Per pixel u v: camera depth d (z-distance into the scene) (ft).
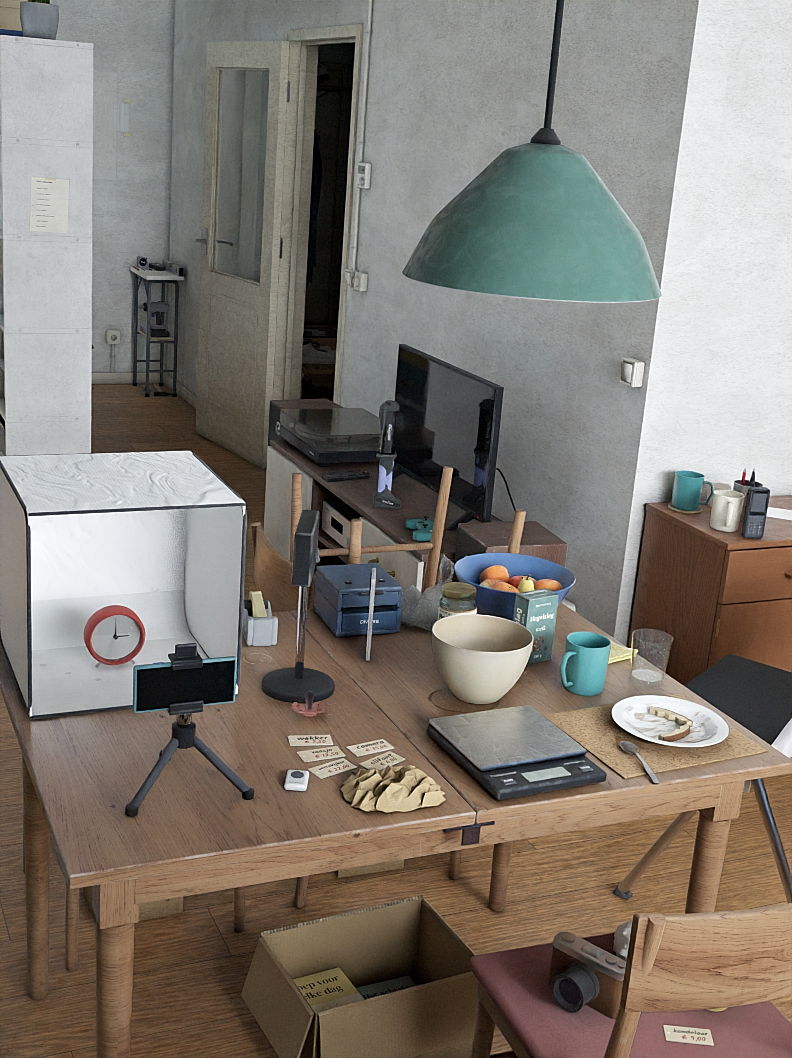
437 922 8.736
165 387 27.472
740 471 12.671
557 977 6.481
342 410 17.023
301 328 21.274
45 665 7.669
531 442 13.912
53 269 17.422
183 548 8.298
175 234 26.541
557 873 10.541
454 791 6.601
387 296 17.119
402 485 14.956
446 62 15.223
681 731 7.324
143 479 7.394
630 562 12.474
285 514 16.104
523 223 5.205
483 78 14.435
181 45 25.376
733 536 11.410
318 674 7.735
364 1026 7.809
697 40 11.070
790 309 12.319
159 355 27.678
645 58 11.692
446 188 15.400
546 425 13.610
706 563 11.502
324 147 35.806
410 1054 7.963
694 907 7.579
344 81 35.434
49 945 9.163
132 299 27.095
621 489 12.413
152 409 25.412
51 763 6.570
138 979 8.880
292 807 6.330
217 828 6.094
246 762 6.732
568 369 13.158
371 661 8.106
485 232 5.239
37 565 7.953
